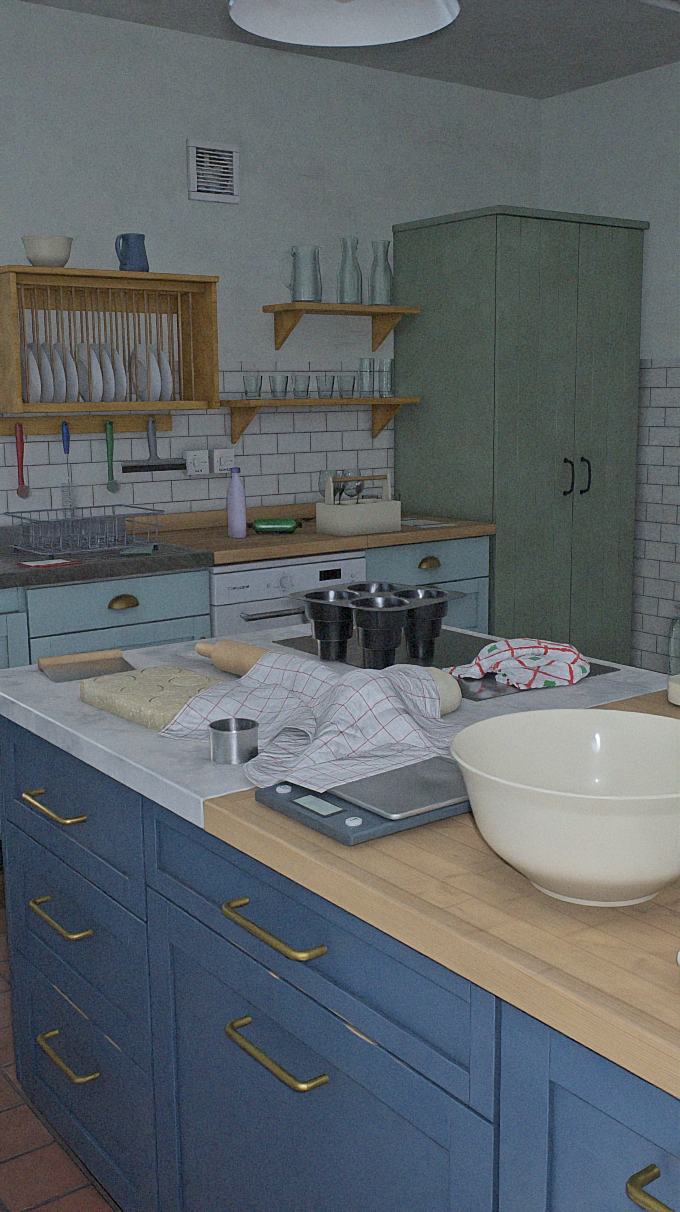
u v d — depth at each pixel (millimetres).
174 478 4266
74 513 3902
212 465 4328
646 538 4872
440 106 4747
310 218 4457
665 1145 934
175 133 4088
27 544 3778
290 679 1905
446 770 1433
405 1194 1242
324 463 4647
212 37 4121
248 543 3874
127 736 1698
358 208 4580
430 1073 1171
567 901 1131
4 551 3791
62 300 3725
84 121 3892
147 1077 1723
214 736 1569
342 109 4476
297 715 1698
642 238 4671
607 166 4819
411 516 4654
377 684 1642
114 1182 1871
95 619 3505
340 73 4449
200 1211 1647
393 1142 1249
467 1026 1128
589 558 4741
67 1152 2201
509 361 4340
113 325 4049
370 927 1226
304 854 1260
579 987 969
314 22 1926
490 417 4369
